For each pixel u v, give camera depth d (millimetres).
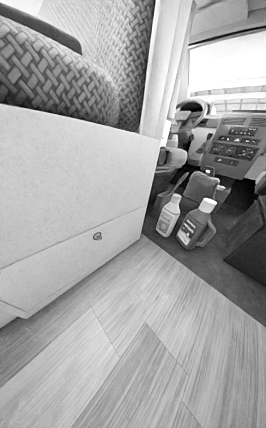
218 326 325
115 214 339
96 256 379
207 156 1004
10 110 109
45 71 117
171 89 248
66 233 244
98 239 313
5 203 145
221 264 524
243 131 776
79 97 151
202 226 470
